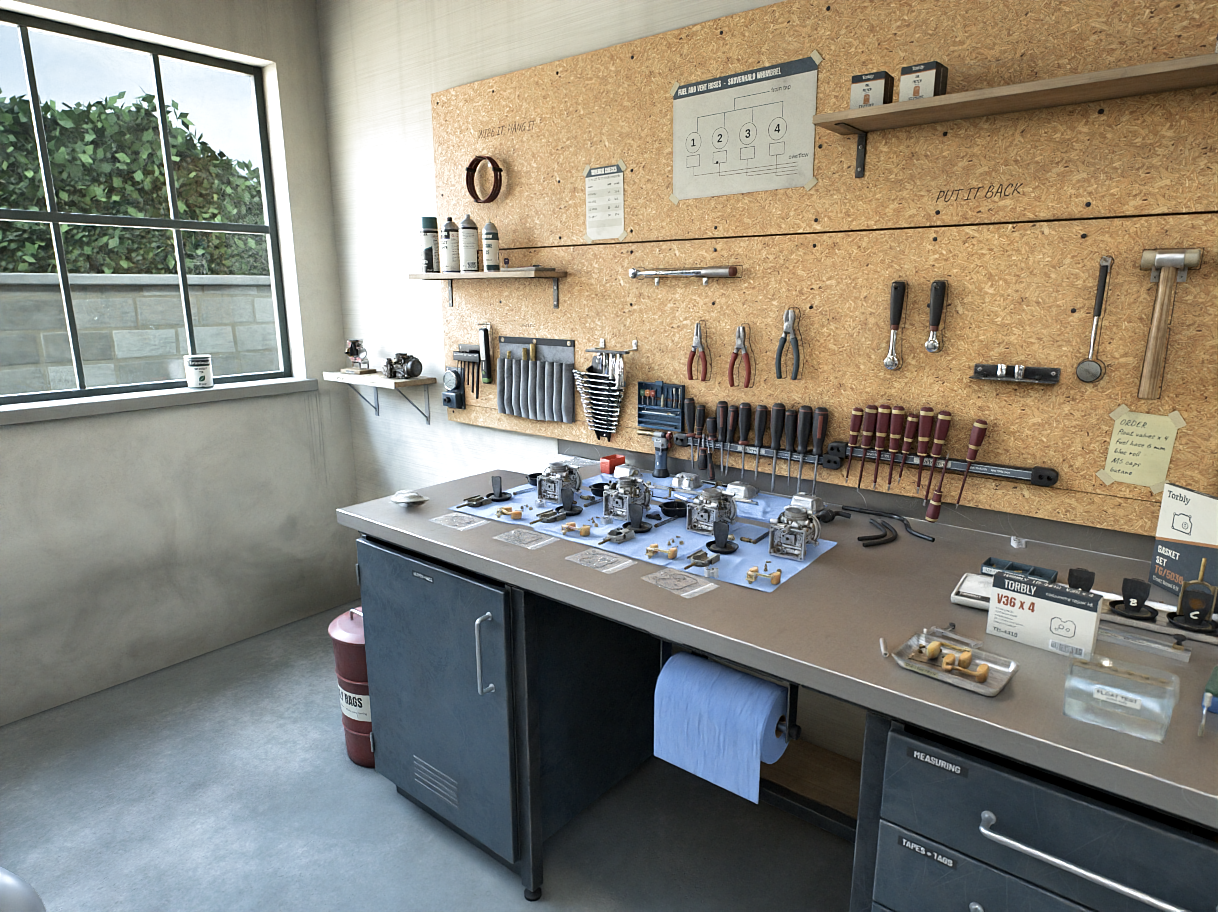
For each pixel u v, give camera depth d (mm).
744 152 1957
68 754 2417
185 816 2130
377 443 3353
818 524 1635
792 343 1936
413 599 1877
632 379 2328
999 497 1716
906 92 1575
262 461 3162
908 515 1873
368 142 3007
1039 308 1598
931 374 1762
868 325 1835
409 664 1943
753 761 1302
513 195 2508
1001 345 1657
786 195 1908
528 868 1809
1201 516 1339
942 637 1234
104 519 2732
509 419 2719
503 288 2617
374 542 2030
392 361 2947
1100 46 1454
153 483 2843
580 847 2006
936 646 1152
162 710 2669
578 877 1904
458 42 2591
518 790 1781
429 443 3109
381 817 2123
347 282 3276
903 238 1747
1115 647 1198
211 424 2978
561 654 1834
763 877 1901
